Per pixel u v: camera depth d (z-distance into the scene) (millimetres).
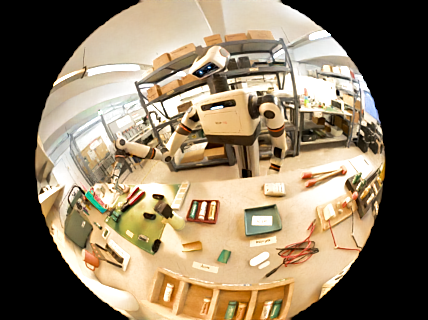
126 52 962
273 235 219
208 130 582
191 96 4439
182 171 2255
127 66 998
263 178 395
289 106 1413
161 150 663
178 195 431
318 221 176
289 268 122
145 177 2524
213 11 337
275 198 309
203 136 1756
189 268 200
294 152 1540
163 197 463
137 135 3335
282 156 562
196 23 880
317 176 291
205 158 2115
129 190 592
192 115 604
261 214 283
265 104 338
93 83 1055
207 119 535
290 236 194
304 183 301
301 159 1489
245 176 1065
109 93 1869
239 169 914
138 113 3348
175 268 202
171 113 5077
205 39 843
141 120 3440
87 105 1233
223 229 285
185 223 333
